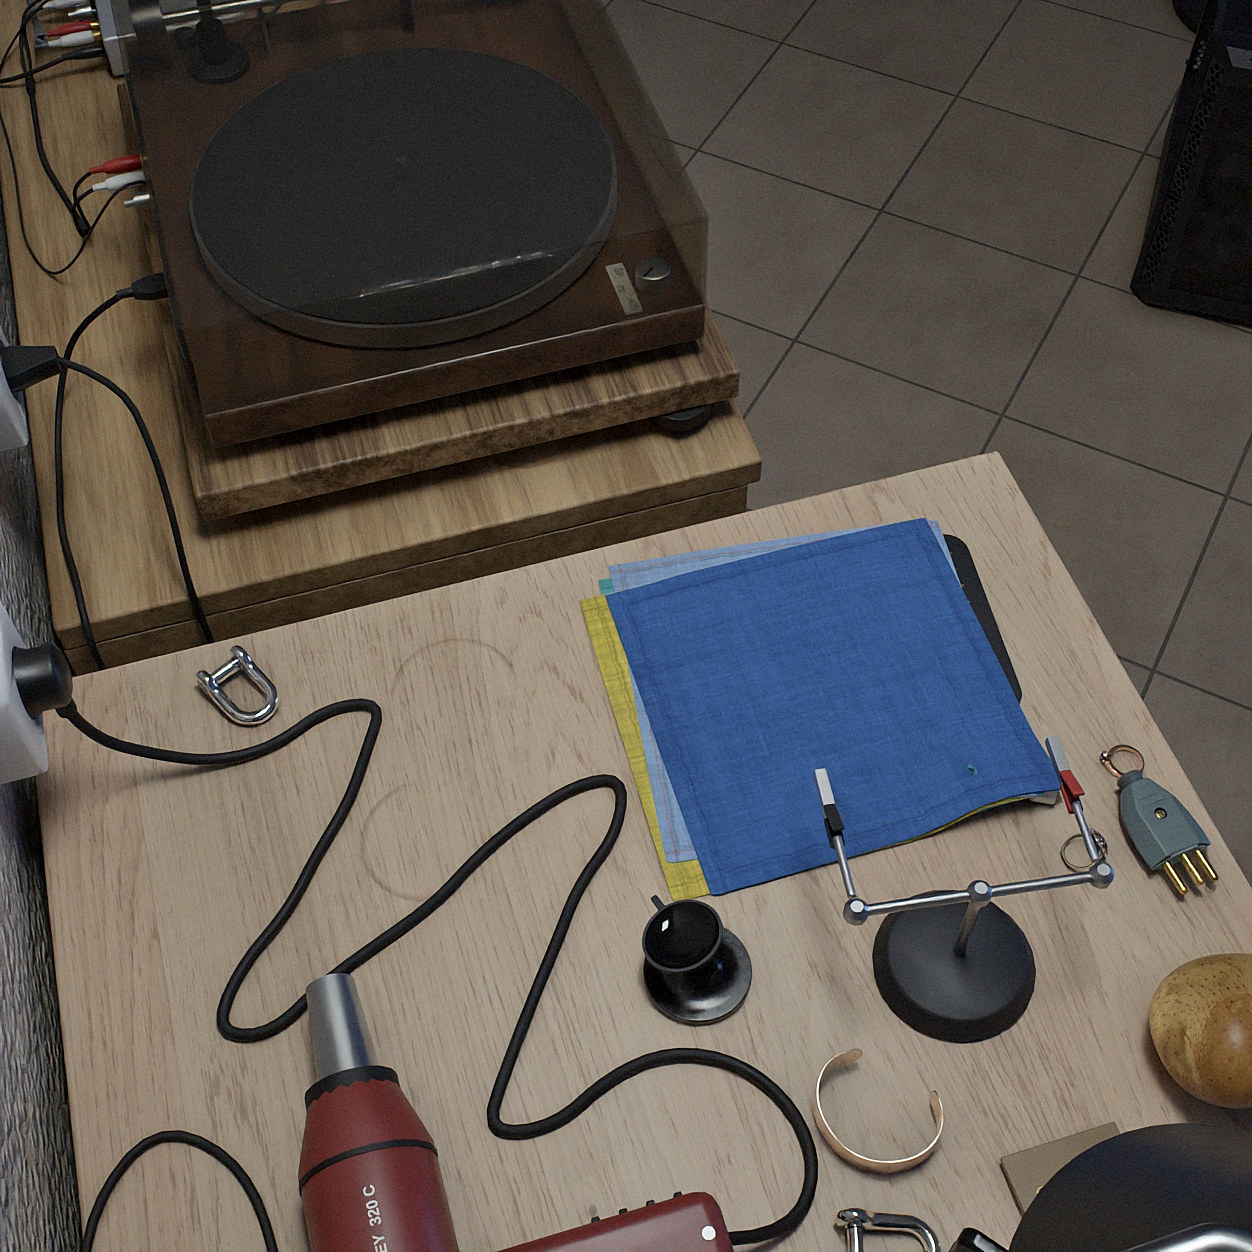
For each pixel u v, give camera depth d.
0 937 0.817
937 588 0.987
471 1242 0.775
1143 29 2.725
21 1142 0.763
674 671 0.956
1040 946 0.858
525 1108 0.812
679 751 0.925
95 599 1.099
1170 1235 0.371
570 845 0.897
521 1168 0.795
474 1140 0.803
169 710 0.952
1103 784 0.914
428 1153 0.755
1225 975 0.788
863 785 0.911
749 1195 0.786
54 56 1.449
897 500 1.036
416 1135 0.754
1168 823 0.879
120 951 0.864
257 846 0.899
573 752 0.931
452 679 0.962
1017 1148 0.797
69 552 1.110
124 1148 0.803
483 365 1.093
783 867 0.883
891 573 0.994
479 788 0.918
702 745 0.926
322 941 0.866
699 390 1.145
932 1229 0.768
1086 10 2.758
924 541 1.008
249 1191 0.786
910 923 0.850
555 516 1.144
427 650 0.973
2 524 1.081
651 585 0.993
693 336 1.130
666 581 0.994
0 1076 0.757
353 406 1.087
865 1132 0.803
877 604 0.980
